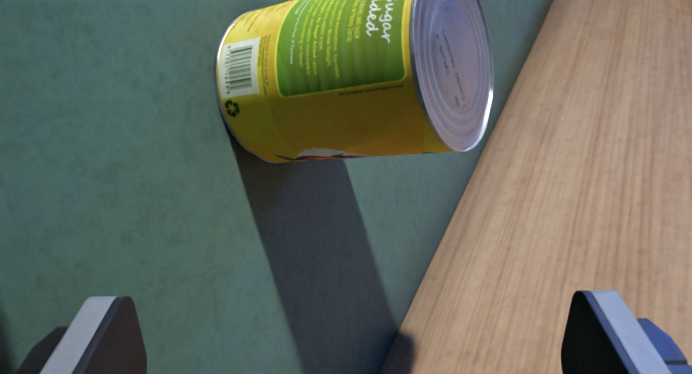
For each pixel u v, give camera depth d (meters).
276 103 0.235
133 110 0.217
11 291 0.179
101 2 0.208
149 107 0.223
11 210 0.180
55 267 0.190
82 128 0.200
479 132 0.244
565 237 0.385
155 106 0.226
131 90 0.217
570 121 0.494
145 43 0.223
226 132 0.257
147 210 0.221
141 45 0.222
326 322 0.312
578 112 0.501
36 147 0.187
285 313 0.285
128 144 0.215
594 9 0.660
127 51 0.216
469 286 0.382
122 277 0.211
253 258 0.268
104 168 0.207
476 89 0.243
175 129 0.233
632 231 0.367
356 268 0.338
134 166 0.217
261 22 0.246
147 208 0.221
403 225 0.387
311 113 0.228
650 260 0.343
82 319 0.098
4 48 0.180
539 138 0.491
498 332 0.343
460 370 0.331
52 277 0.189
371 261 0.352
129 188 0.215
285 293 0.285
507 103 0.561
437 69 0.211
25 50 0.185
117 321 0.100
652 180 0.398
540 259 0.378
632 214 0.379
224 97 0.250
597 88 0.521
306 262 0.300
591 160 0.441
